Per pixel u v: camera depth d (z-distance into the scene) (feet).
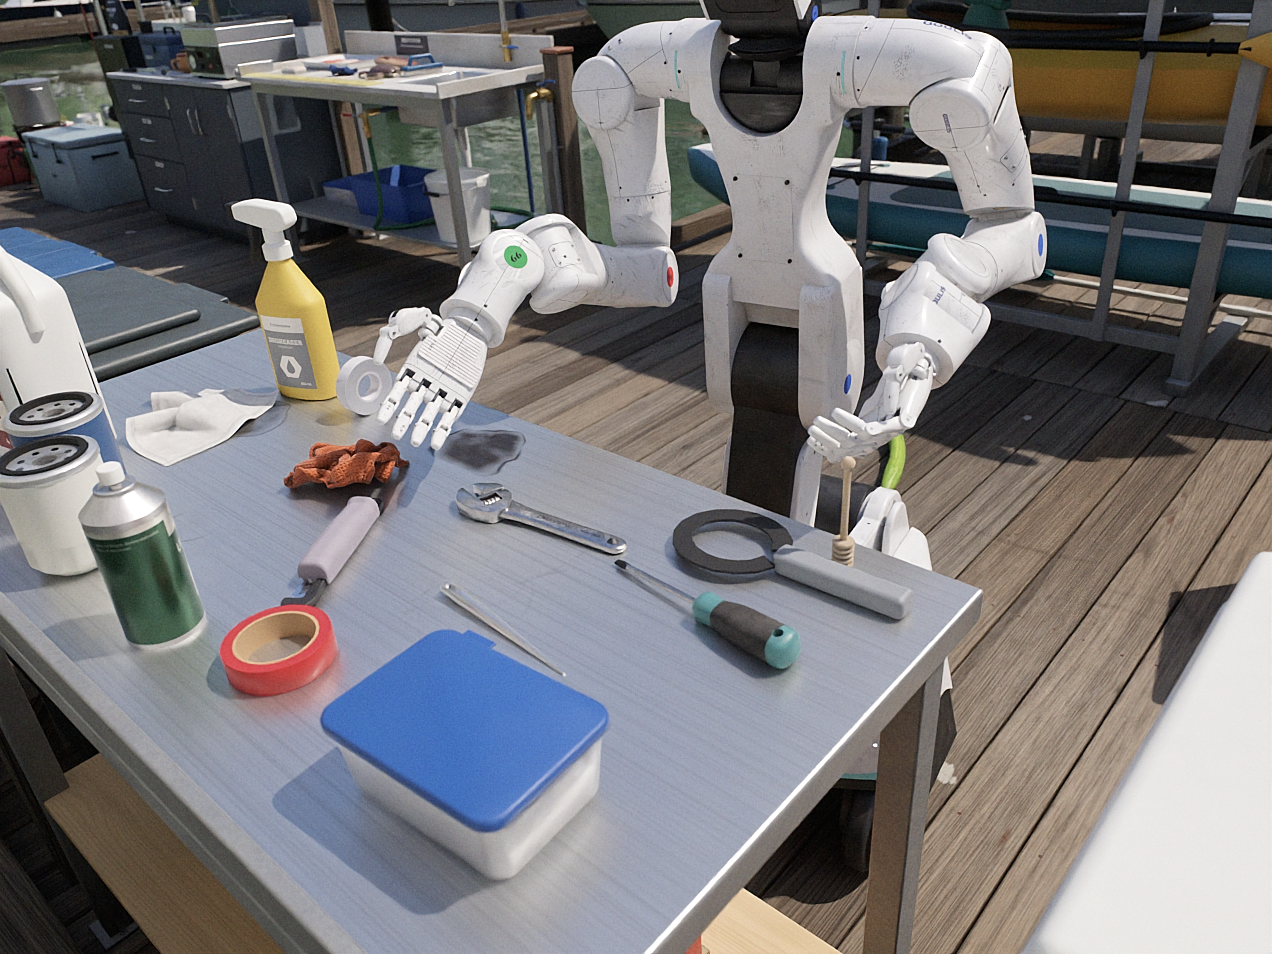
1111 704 6.439
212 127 16.333
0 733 5.039
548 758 2.018
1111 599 7.344
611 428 10.346
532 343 12.629
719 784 2.231
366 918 1.977
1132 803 1.734
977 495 8.745
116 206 21.111
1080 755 6.114
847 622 2.713
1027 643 6.966
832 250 4.388
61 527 3.016
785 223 4.235
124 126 19.924
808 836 5.626
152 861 4.420
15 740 4.582
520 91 14.186
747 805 2.173
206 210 17.705
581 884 2.018
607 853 2.082
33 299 3.560
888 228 11.882
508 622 2.802
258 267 16.401
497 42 13.964
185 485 3.643
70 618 2.944
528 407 10.927
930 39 3.600
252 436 3.978
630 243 4.798
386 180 15.694
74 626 2.907
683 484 3.434
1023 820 5.624
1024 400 10.354
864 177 11.493
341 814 2.218
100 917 5.192
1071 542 8.026
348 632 2.805
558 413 10.759
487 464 3.646
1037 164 18.979
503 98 13.272
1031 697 6.489
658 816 2.161
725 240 16.221
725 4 3.805
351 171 17.158
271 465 3.744
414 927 1.953
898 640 2.634
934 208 11.654
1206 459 9.066
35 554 3.054
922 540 5.982
